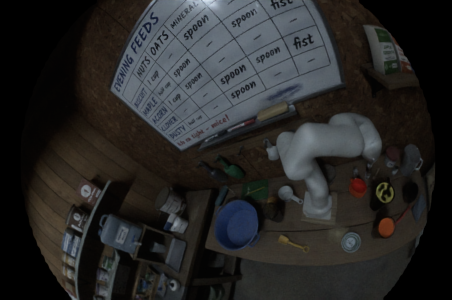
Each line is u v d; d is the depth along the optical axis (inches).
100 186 32.10
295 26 8.57
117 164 38.75
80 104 23.39
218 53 13.15
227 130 23.46
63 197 20.11
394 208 11.09
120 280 25.68
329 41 8.43
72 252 14.17
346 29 6.26
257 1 7.18
